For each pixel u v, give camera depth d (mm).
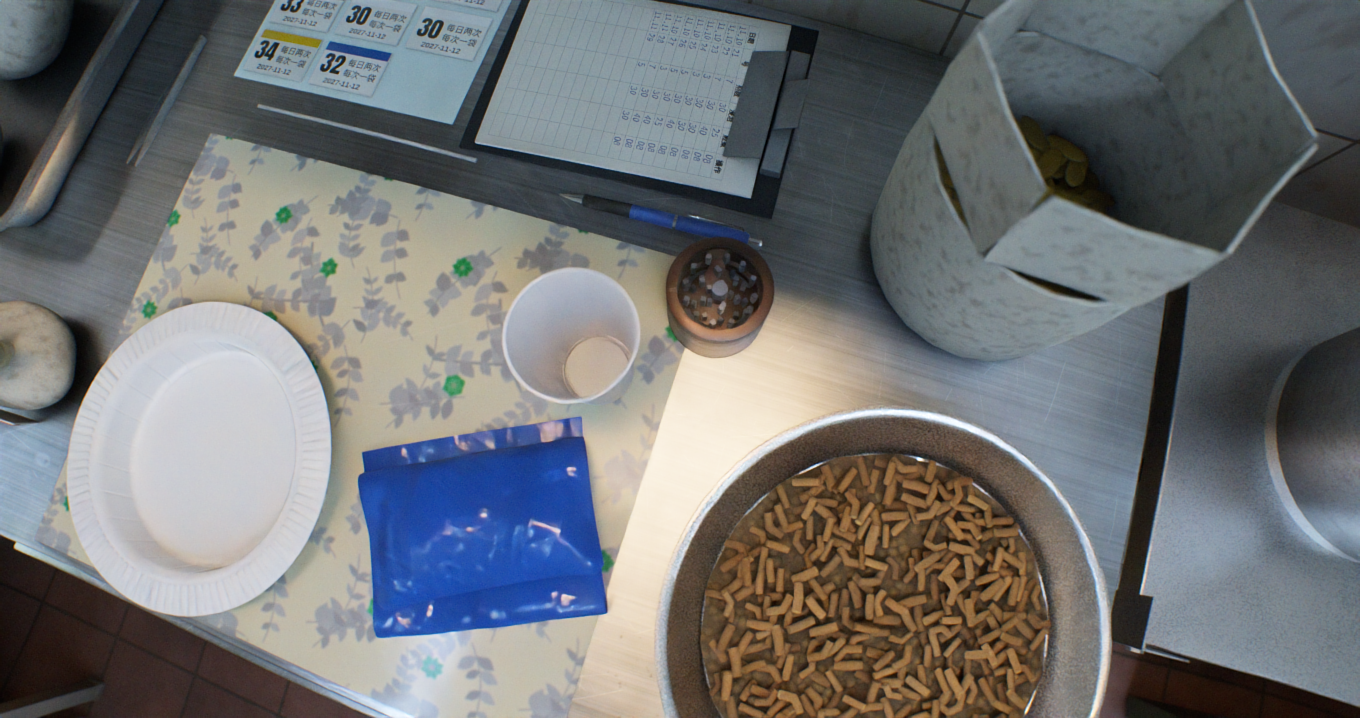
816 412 442
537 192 481
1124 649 1174
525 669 412
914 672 402
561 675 411
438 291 466
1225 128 288
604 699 408
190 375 458
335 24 520
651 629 417
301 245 478
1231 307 458
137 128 508
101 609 1243
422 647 416
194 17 530
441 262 471
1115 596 440
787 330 454
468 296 465
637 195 478
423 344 458
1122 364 442
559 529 399
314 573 427
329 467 414
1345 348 390
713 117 482
